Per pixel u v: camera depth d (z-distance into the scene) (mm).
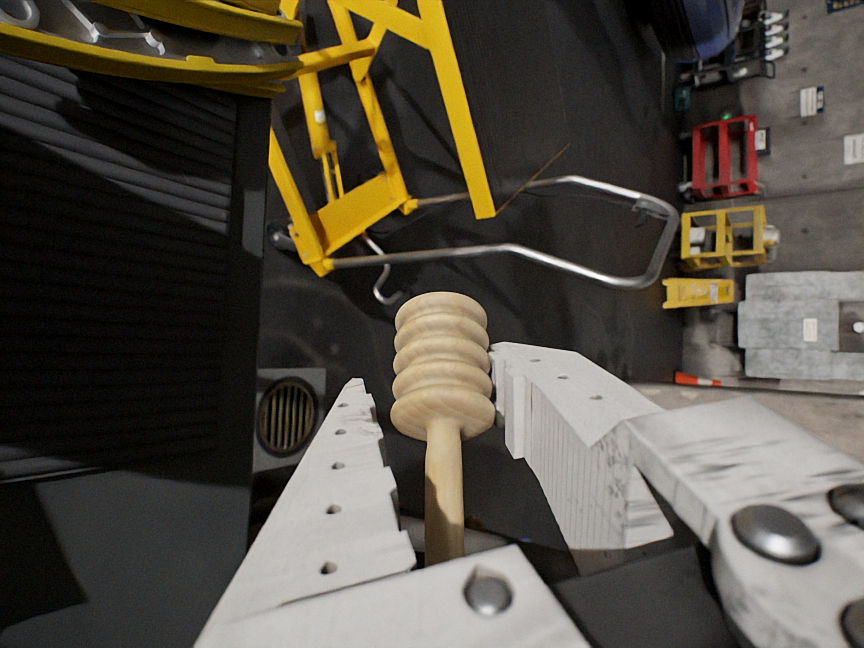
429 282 1863
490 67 896
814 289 5302
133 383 168
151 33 157
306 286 1387
